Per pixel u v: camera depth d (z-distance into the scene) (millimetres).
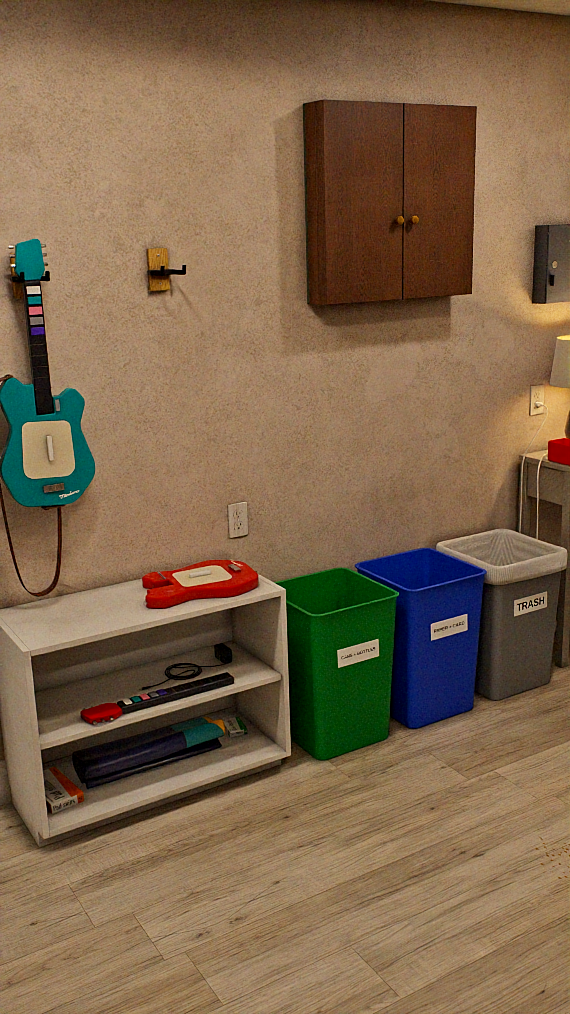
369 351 3367
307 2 2970
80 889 2612
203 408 3085
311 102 2992
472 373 3630
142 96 2773
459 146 3233
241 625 3237
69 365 2832
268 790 3042
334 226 3054
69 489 2819
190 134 2869
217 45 2854
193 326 3006
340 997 2222
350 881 2610
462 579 3303
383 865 2671
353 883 2602
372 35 3108
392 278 3210
